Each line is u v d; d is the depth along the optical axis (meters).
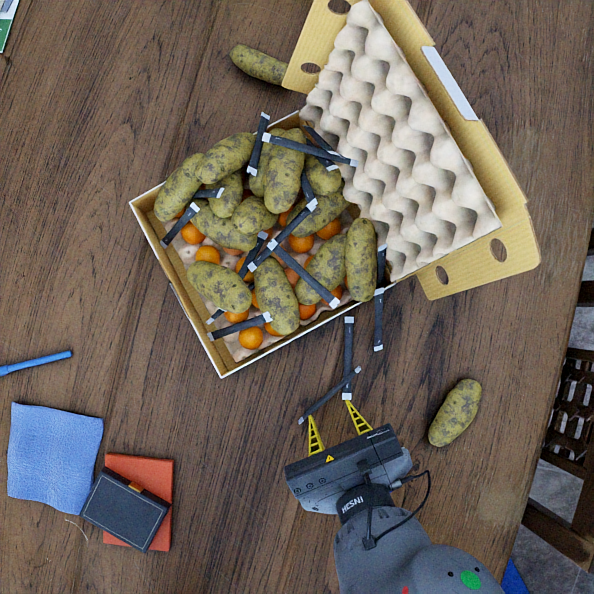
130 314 0.750
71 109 0.760
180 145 0.758
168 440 0.743
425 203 0.540
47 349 0.749
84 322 0.750
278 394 0.745
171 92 0.761
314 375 0.745
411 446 0.742
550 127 0.756
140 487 0.720
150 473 0.730
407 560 0.483
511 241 0.481
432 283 0.640
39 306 0.751
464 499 0.738
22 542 0.739
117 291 0.751
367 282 0.645
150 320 0.750
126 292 0.751
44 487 0.738
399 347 0.747
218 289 0.649
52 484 0.733
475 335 0.746
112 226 0.754
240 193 0.650
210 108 0.759
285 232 0.665
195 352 0.748
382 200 0.587
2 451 0.744
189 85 0.761
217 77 0.761
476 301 0.748
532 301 0.748
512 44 0.760
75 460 0.725
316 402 0.735
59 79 0.763
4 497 0.742
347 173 0.657
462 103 0.438
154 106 0.760
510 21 0.762
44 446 0.738
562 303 0.748
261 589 0.735
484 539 0.736
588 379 0.753
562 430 1.483
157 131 0.758
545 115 0.757
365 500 0.578
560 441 0.777
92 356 0.748
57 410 0.737
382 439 0.564
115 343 0.749
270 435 0.743
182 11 0.764
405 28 0.467
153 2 0.766
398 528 0.531
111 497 0.708
